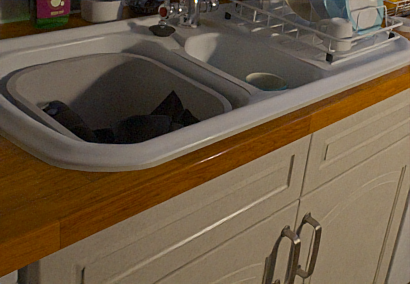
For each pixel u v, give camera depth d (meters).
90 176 0.693
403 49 1.264
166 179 0.717
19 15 1.153
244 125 0.856
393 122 1.251
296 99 0.955
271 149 0.878
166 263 0.811
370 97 1.075
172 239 0.802
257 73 1.139
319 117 0.955
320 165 1.073
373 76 1.120
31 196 0.643
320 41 1.251
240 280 0.989
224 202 0.867
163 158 0.745
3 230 0.586
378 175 1.308
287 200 1.013
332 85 1.031
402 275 1.681
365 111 1.126
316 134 1.009
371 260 1.452
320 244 1.184
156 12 1.321
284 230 1.036
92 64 1.089
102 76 1.110
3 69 0.967
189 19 1.224
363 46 1.268
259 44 1.212
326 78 1.036
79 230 0.637
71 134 0.818
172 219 0.792
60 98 1.054
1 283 0.614
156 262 0.793
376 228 1.399
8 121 0.763
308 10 1.294
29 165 0.697
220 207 0.864
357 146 1.166
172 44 1.150
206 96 1.015
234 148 0.804
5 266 0.578
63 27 1.150
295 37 1.258
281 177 0.970
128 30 1.170
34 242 0.595
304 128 0.931
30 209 0.622
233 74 1.255
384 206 1.388
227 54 1.247
